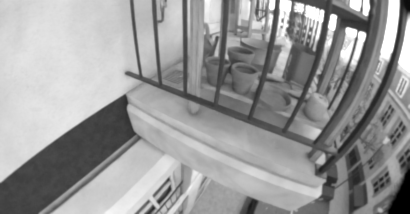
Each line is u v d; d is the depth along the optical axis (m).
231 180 0.451
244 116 0.370
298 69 0.478
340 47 0.280
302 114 0.332
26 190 0.267
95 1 0.392
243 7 2.057
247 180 0.398
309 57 0.426
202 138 0.478
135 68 0.672
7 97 0.223
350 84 0.151
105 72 0.540
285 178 0.321
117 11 0.484
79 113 0.482
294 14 1.384
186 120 0.513
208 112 0.545
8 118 0.230
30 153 0.307
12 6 0.162
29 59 0.270
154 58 0.761
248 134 0.440
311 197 0.248
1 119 0.205
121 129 0.710
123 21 0.525
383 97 0.081
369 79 0.122
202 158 0.487
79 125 0.492
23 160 0.277
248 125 0.475
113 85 0.594
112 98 0.609
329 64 0.337
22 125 0.279
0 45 0.170
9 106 0.232
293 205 0.310
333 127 0.234
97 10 0.414
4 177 0.186
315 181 0.253
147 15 0.616
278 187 0.324
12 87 0.235
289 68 0.554
